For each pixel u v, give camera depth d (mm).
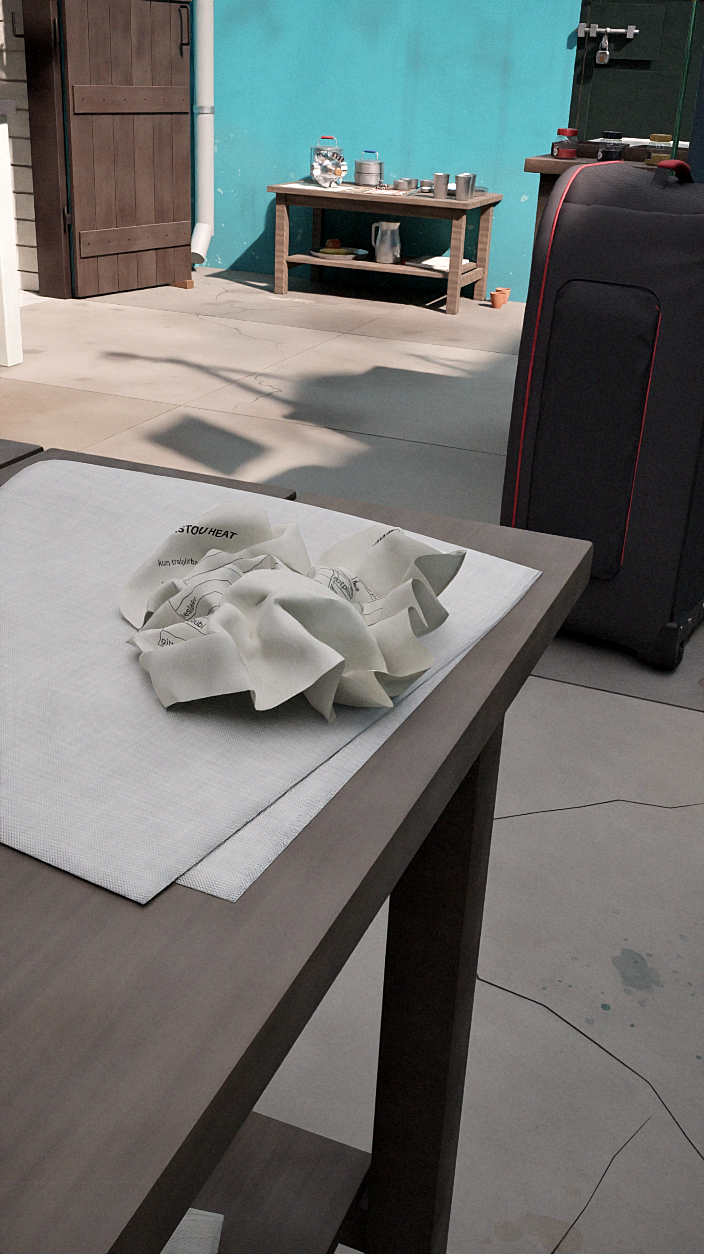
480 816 645
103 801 396
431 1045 703
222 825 387
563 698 2085
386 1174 756
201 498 640
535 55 5147
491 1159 1201
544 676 2157
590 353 1994
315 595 446
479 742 477
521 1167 1194
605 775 1864
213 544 551
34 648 494
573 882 1615
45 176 4961
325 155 5245
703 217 1886
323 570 476
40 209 5025
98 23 4827
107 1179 266
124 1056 299
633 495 2047
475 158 5394
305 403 3777
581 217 1973
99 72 4896
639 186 1973
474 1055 1326
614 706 2067
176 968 328
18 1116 281
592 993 1423
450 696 476
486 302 5510
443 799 441
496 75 5234
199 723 445
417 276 5688
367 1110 1250
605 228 1955
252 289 5555
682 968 1470
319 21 5430
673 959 1484
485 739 486
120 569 572
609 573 2110
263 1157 800
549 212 1996
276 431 3484
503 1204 1154
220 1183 780
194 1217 747
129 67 5009
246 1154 801
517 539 636
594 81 5120
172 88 5208
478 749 478
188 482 659
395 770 425
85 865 365
